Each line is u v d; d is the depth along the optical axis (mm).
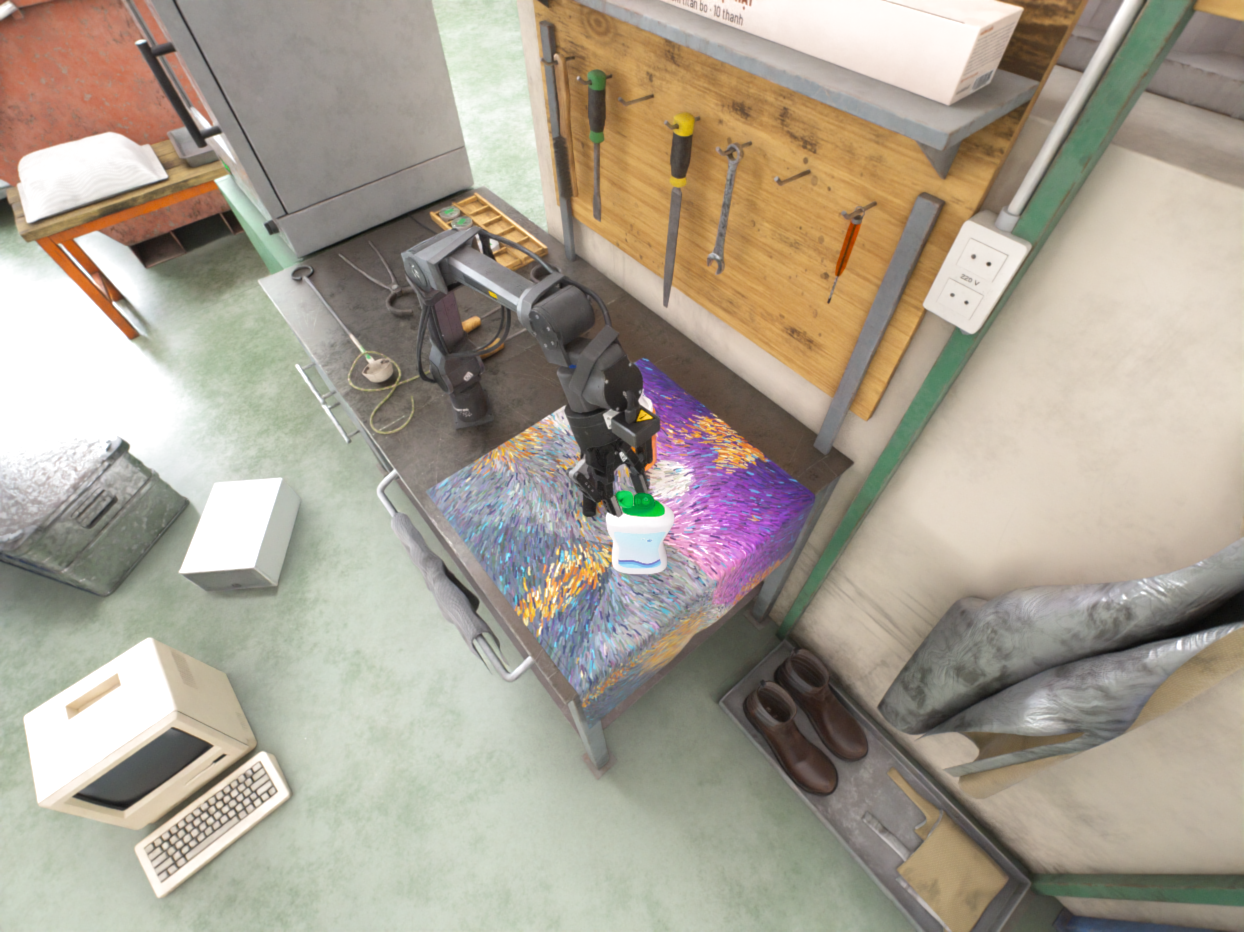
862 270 822
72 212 2202
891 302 797
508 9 4876
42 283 2845
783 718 1526
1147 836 1002
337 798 1503
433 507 1046
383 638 1747
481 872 1401
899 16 523
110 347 2554
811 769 1449
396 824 1465
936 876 1353
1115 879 1105
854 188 765
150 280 2831
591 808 1471
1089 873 1186
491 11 4861
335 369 1261
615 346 631
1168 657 667
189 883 1407
